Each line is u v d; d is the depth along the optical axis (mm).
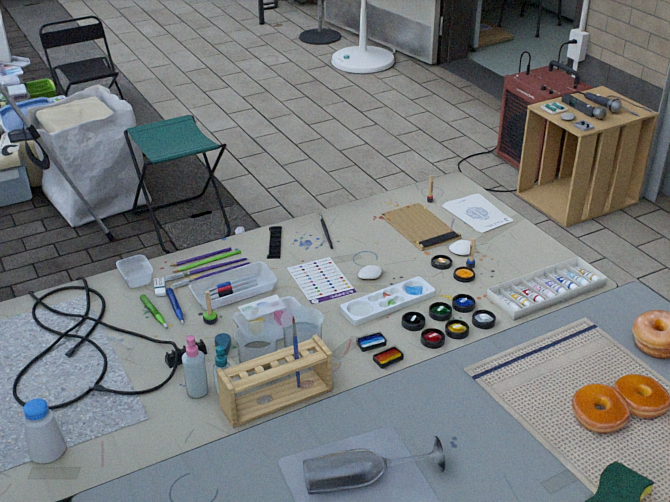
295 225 2063
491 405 1494
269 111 4240
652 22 3327
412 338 1708
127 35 5162
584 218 3351
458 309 1772
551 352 1602
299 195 3556
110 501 1333
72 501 1334
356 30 5082
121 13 5506
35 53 4938
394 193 2181
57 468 1442
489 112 4191
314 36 5029
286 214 3433
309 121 4138
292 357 1534
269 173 3716
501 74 4579
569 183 3580
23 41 5111
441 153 3845
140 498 1337
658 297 1741
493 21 5266
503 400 1499
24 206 3516
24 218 3438
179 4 5628
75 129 3168
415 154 3840
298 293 1837
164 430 1511
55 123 3301
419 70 4643
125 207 3462
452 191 2185
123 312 1792
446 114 4180
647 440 1416
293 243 1997
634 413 1443
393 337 1711
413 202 2143
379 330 1730
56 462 1453
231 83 4535
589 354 1596
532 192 3523
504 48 4891
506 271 1892
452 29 4607
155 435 1501
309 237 2018
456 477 1362
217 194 3292
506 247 1971
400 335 1716
